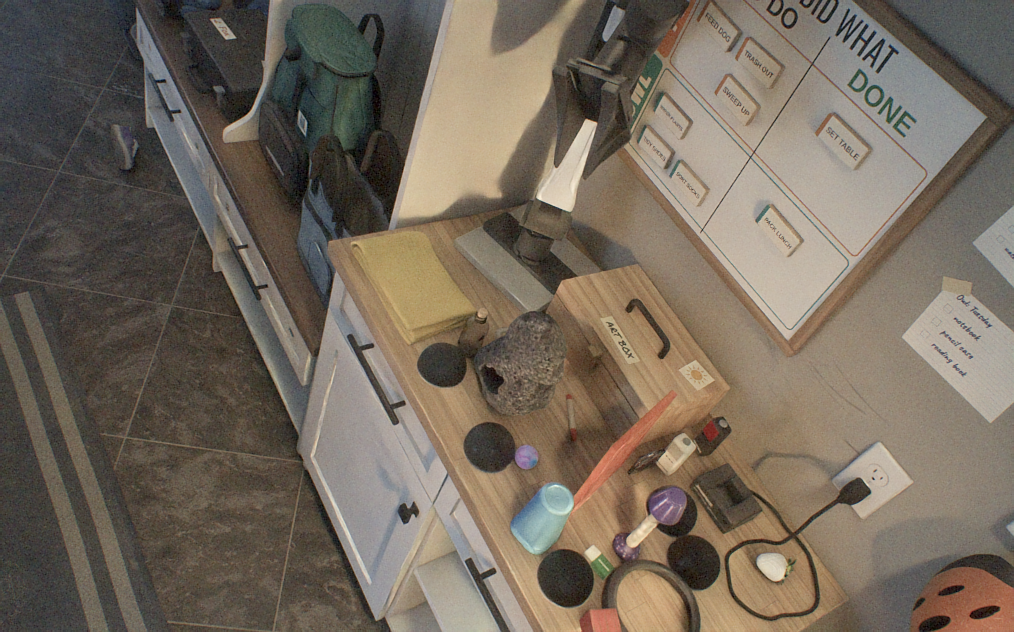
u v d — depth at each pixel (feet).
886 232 3.484
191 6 7.278
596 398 4.450
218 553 6.004
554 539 3.808
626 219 4.906
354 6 6.121
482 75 4.365
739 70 3.930
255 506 6.304
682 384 4.277
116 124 8.390
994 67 3.045
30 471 5.958
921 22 3.228
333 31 5.616
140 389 6.633
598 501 4.088
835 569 4.218
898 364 3.657
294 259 5.966
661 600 3.851
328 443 5.823
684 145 4.323
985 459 3.425
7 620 5.322
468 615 5.016
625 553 3.902
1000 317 3.241
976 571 3.352
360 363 4.626
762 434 4.412
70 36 9.019
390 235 4.699
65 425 6.248
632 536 3.857
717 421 4.312
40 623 5.368
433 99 4.318
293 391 6.726
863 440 3.899
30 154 7.815
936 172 3.264
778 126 3.821
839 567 4.194
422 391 4.189
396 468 4.862
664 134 4.423
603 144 3.333
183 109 6.893
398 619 5.745
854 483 3.887
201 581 5.848
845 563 4.156
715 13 3.916
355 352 4.649
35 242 7.213
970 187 3.221
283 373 6.806
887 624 4.028
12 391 6.292
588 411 4.430
